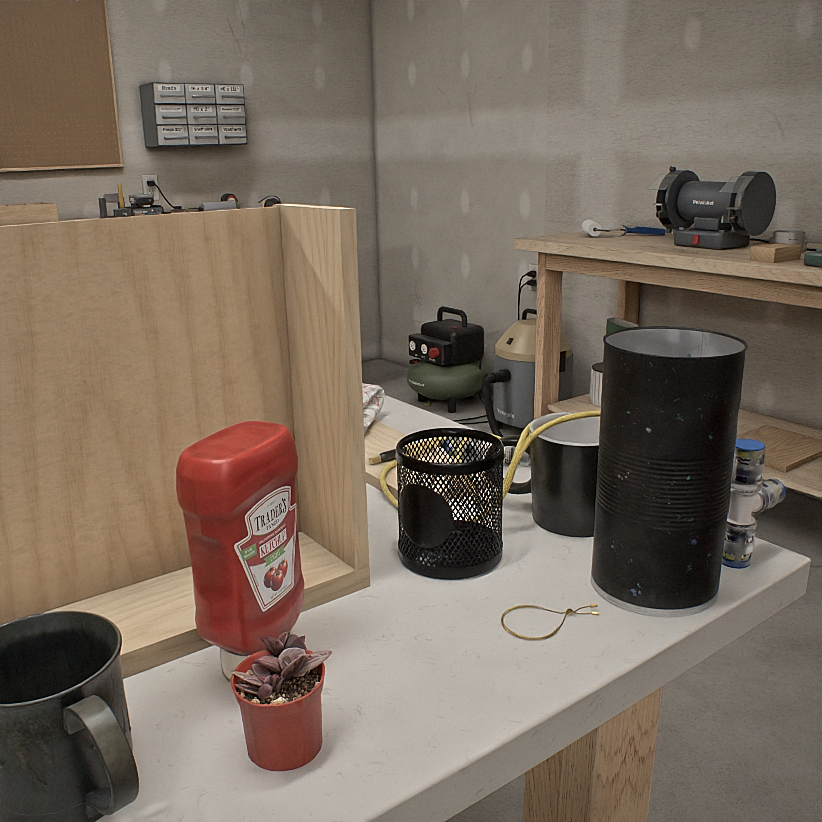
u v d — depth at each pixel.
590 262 2.600
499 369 3.283
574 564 0.673
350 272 0.565
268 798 0.430
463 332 3.598
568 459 0.695
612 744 0.701
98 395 0.567
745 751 1.555
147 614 0.575
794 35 2.428
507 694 0.512
